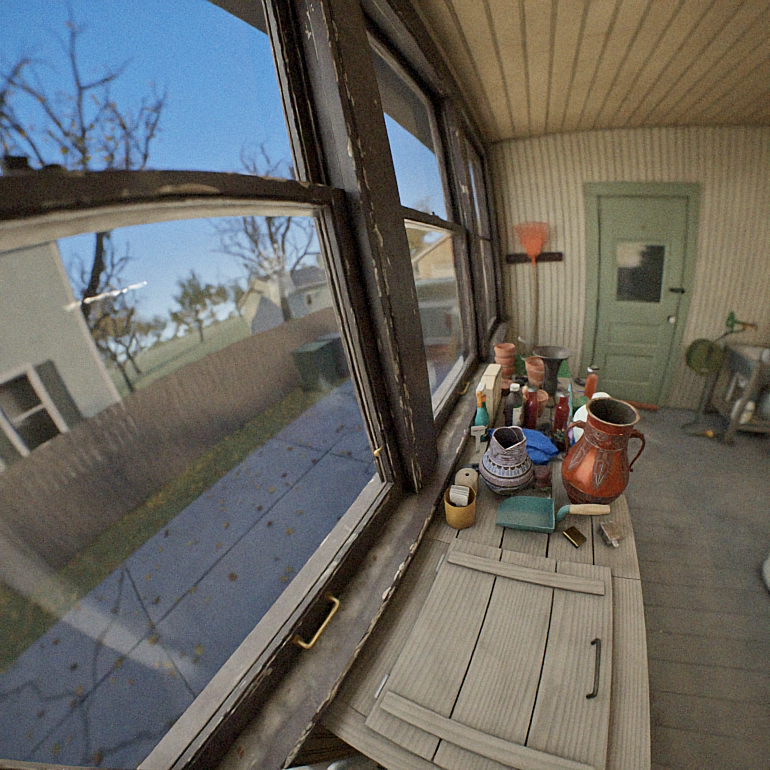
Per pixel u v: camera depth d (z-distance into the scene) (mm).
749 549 761
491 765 212
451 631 433
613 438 496
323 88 316
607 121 1139
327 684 340
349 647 403
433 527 701
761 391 1404
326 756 392
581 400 1069
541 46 608
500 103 1117
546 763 190
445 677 355
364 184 407
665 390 1989
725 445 1407
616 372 2220
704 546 917
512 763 203
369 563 573
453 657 385
